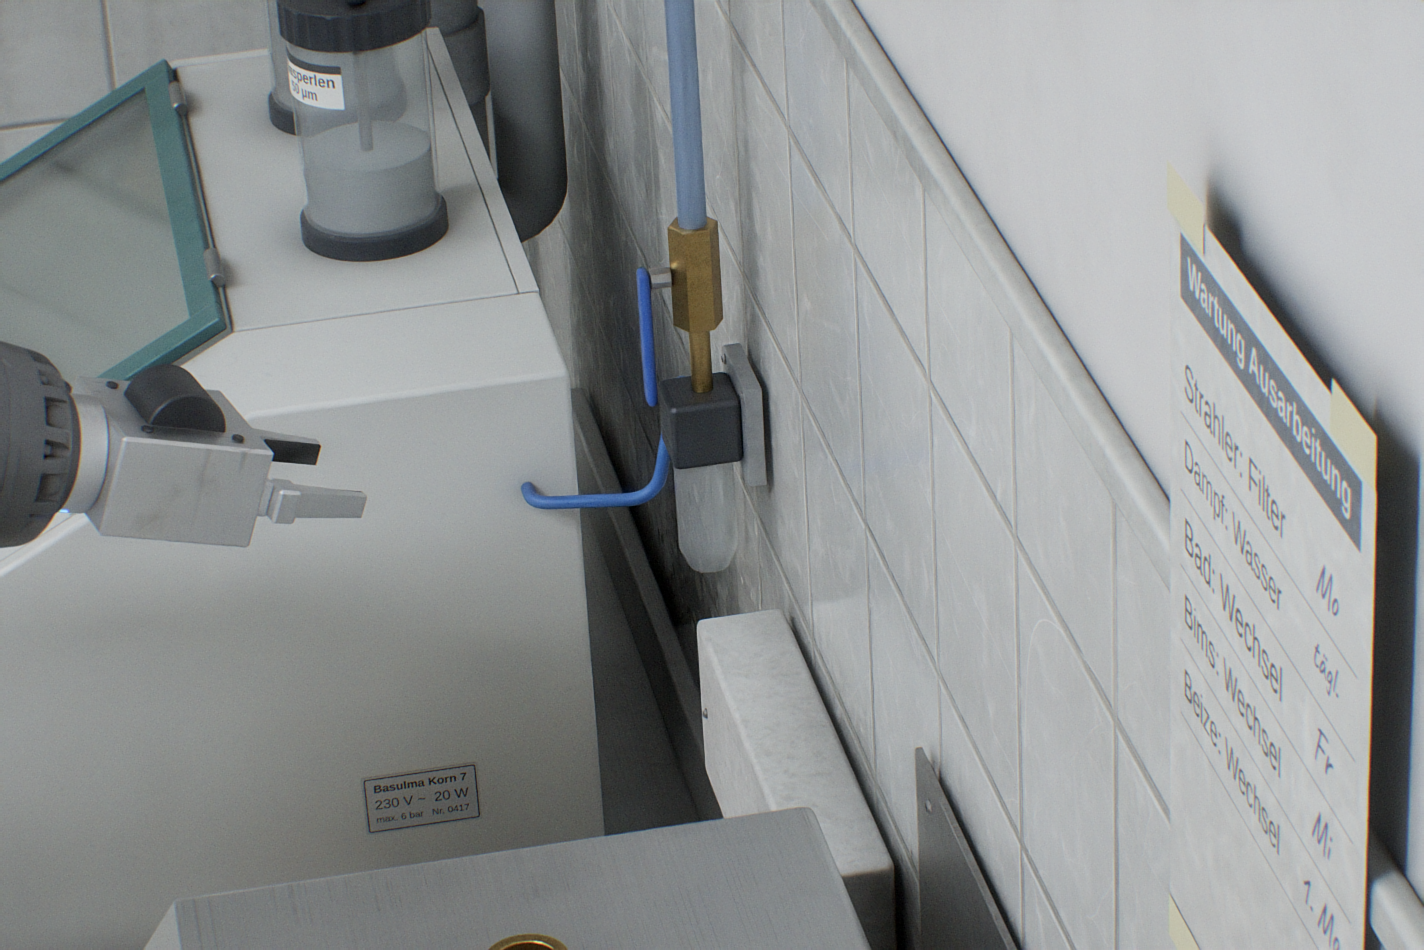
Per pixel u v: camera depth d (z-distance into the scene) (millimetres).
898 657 2023
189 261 2565
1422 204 1179
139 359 2493
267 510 2049
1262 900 1397
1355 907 1290
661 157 2571
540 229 2854
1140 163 1480
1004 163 1690
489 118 3438
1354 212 1242
